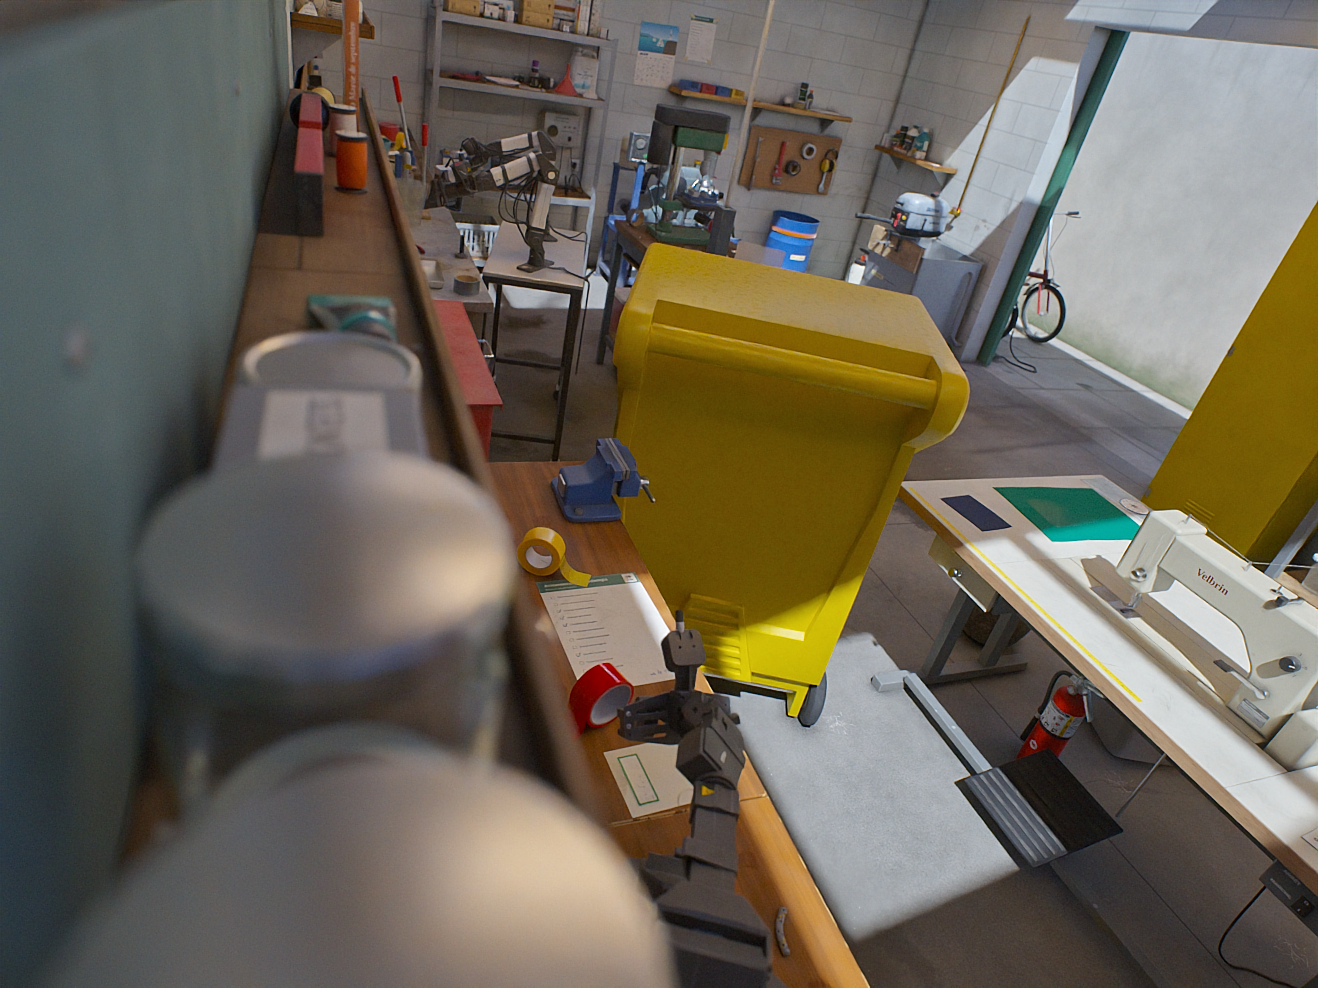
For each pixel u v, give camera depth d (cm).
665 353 185.6
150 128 26.5
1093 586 217.2
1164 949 210.4
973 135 589.3
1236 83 571.6
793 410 201.8
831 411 200.7
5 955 13.6
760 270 227.0
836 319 201.1
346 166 79.4
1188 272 606.3
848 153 678.1
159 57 28.3
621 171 625.1
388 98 546.2
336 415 29.9
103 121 20.9
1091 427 538.4
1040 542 232.6
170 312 29.3
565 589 155.1
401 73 540.7
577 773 23.2
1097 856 232.7
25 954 14.5
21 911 14.3
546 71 569.1
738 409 203.4
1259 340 369.8
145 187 25.6
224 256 45.0
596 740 124.8
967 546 223.5
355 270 61.6
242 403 29.6
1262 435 369.6
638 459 214.1
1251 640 175.4
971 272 576.4
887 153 645.7
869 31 627.5
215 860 10.4
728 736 87.9
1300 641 166.5
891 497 208.9
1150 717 173.6
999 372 605.1
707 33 589.9
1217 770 162.8
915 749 257.3
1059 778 237.4
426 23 529.7
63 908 16.4
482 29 542.1
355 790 11.6
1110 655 190.7
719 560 227.9
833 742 254.0
